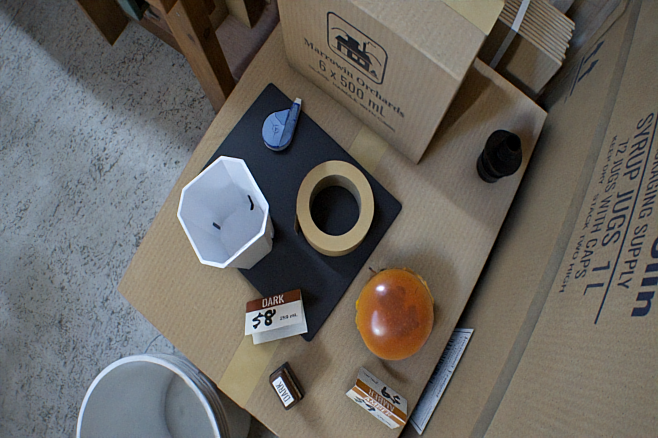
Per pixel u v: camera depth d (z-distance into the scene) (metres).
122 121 1.113
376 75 0.498
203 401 0.645
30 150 1.097
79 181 1.082
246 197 0.583
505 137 0.536
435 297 0.597
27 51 1.156
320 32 0.502
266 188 0.615
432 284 0.600
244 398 0.569
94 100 1.124
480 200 0.622
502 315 0.482
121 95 1.126
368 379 0.559
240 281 0.597
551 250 0.432
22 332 1.006
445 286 0.600
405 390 0.575
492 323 0.502
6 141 1.101
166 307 0.589
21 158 1.092
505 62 0.695
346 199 0.614
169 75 1.137
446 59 0.399
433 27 0.405
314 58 0.572
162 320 0.585
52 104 1.122
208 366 0.576
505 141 0.534
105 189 1.079
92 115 1.116
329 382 0.576
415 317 0.508
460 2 0.411
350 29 0.454
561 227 0.433
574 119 0.549
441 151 0.634
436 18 0.407
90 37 1.161
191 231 0.470
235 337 0.584
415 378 0.578
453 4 0.410
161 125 1.111
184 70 1.140
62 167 1.088
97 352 1.005
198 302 0.591
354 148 0.632
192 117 1.116
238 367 0.576
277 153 0.624
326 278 0.595
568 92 0.638
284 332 0.581
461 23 0.407
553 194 0.504
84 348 1.006
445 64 0.398
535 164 0.645
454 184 0.625
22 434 0.958
